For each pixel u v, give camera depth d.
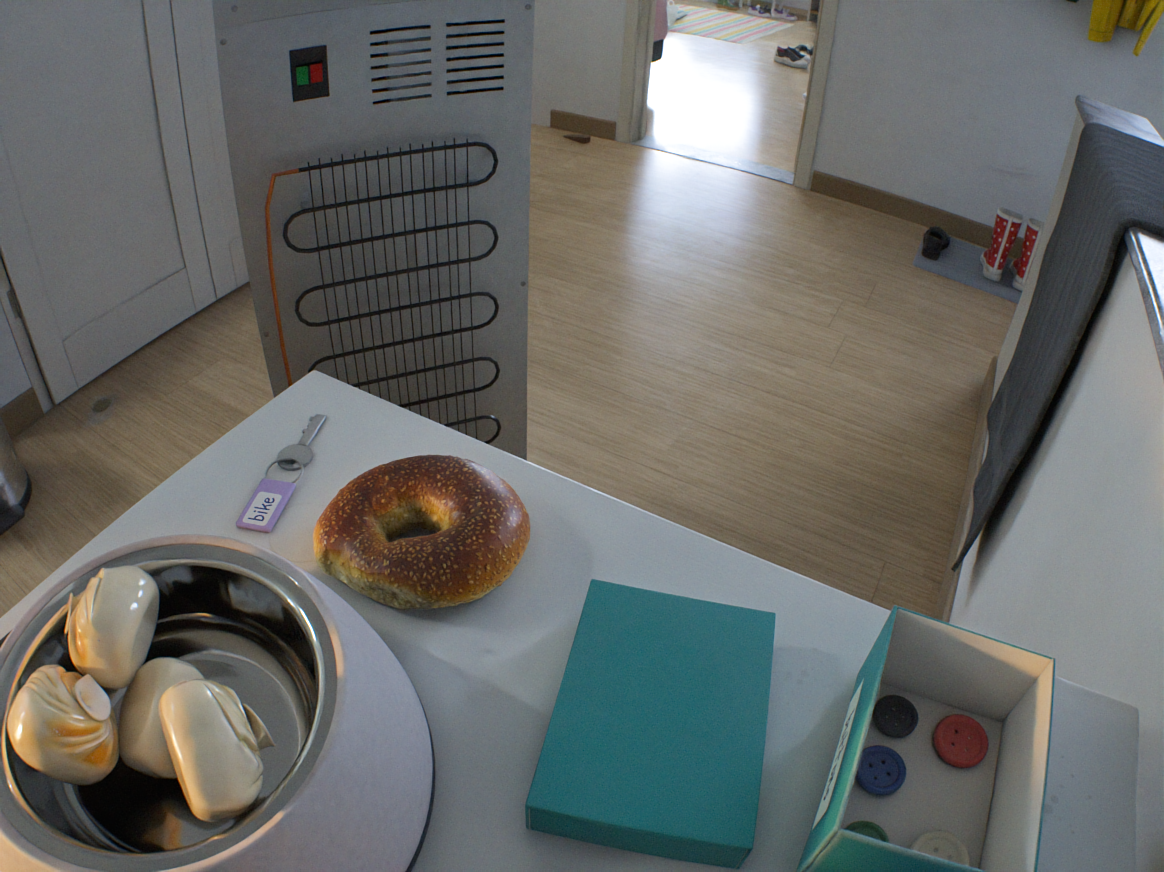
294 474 0.427
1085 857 0.260
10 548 1.266
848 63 2.490
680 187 2.754
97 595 0.243
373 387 0.901
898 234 2.588
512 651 0.346
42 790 0.221
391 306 0.846
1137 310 0.647
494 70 0.726
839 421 1.717
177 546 0.294
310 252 0.746
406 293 0.844
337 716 0.241
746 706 0.302
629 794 0.270
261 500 0.405
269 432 0.454
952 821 0.279
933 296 2.236
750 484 1.541
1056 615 0.613
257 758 0.219
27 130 1.285
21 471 1.354
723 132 3.344
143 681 0.252
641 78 2.977
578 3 2.853
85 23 1.297
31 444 1.507
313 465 0.434
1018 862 0.227
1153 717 0.343
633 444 1.618
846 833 0.230
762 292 2.162
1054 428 0.902
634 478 1.538
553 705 0.325
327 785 0.225
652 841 0.263
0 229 1.309
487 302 0.896
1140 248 0.658
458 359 0.928
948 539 1.440
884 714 0.317
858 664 0.346
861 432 1.690
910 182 2.624
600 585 0.348
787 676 0.341
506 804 0.287
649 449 1.609
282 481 0.418
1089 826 0.271
